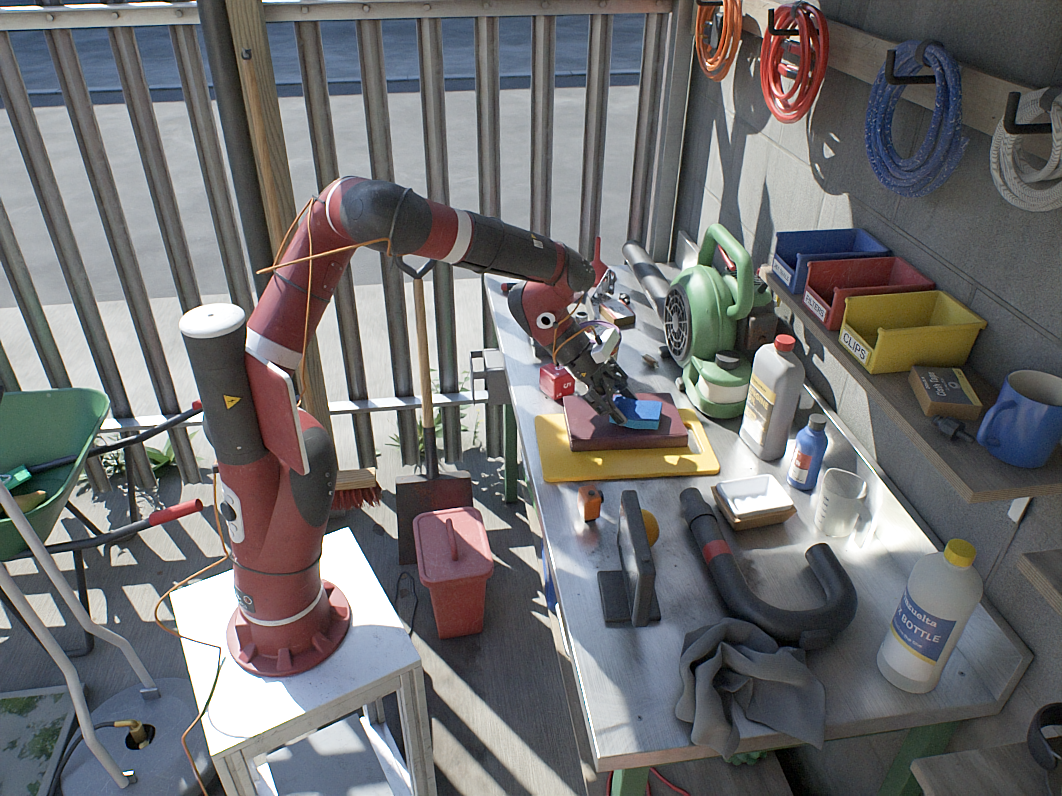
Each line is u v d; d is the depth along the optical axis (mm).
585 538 1339
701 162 2089
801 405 1583
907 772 1224
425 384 2309
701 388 1637
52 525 2005
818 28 1400
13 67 1882
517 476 2603
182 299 2280
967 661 1124
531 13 1964
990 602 1091
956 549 974
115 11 1831
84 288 2219
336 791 1569
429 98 2061
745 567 1281
